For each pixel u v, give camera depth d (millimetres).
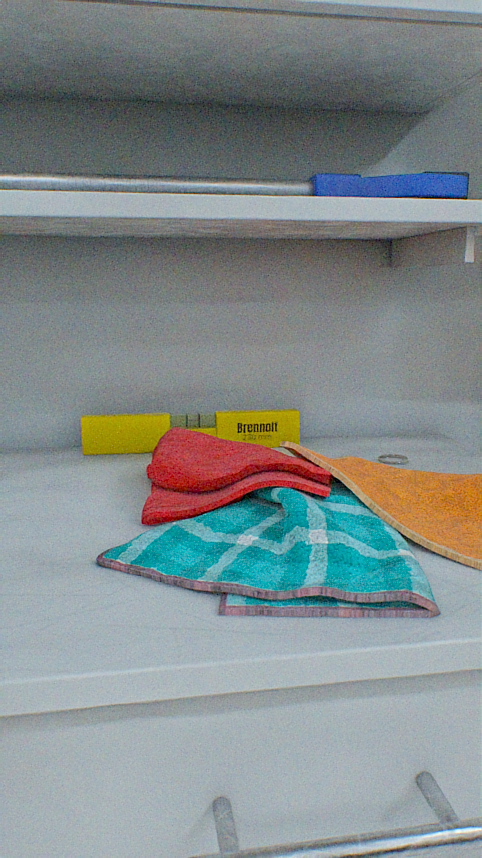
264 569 389
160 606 360
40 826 327
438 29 478
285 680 315
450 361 775
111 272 693
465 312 765
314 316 737
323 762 346
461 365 778
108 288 695
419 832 316
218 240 703
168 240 695
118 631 334
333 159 705
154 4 440
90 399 716
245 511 468
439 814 331
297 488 451
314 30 479
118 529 475
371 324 750
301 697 335
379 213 523
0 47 514
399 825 362
